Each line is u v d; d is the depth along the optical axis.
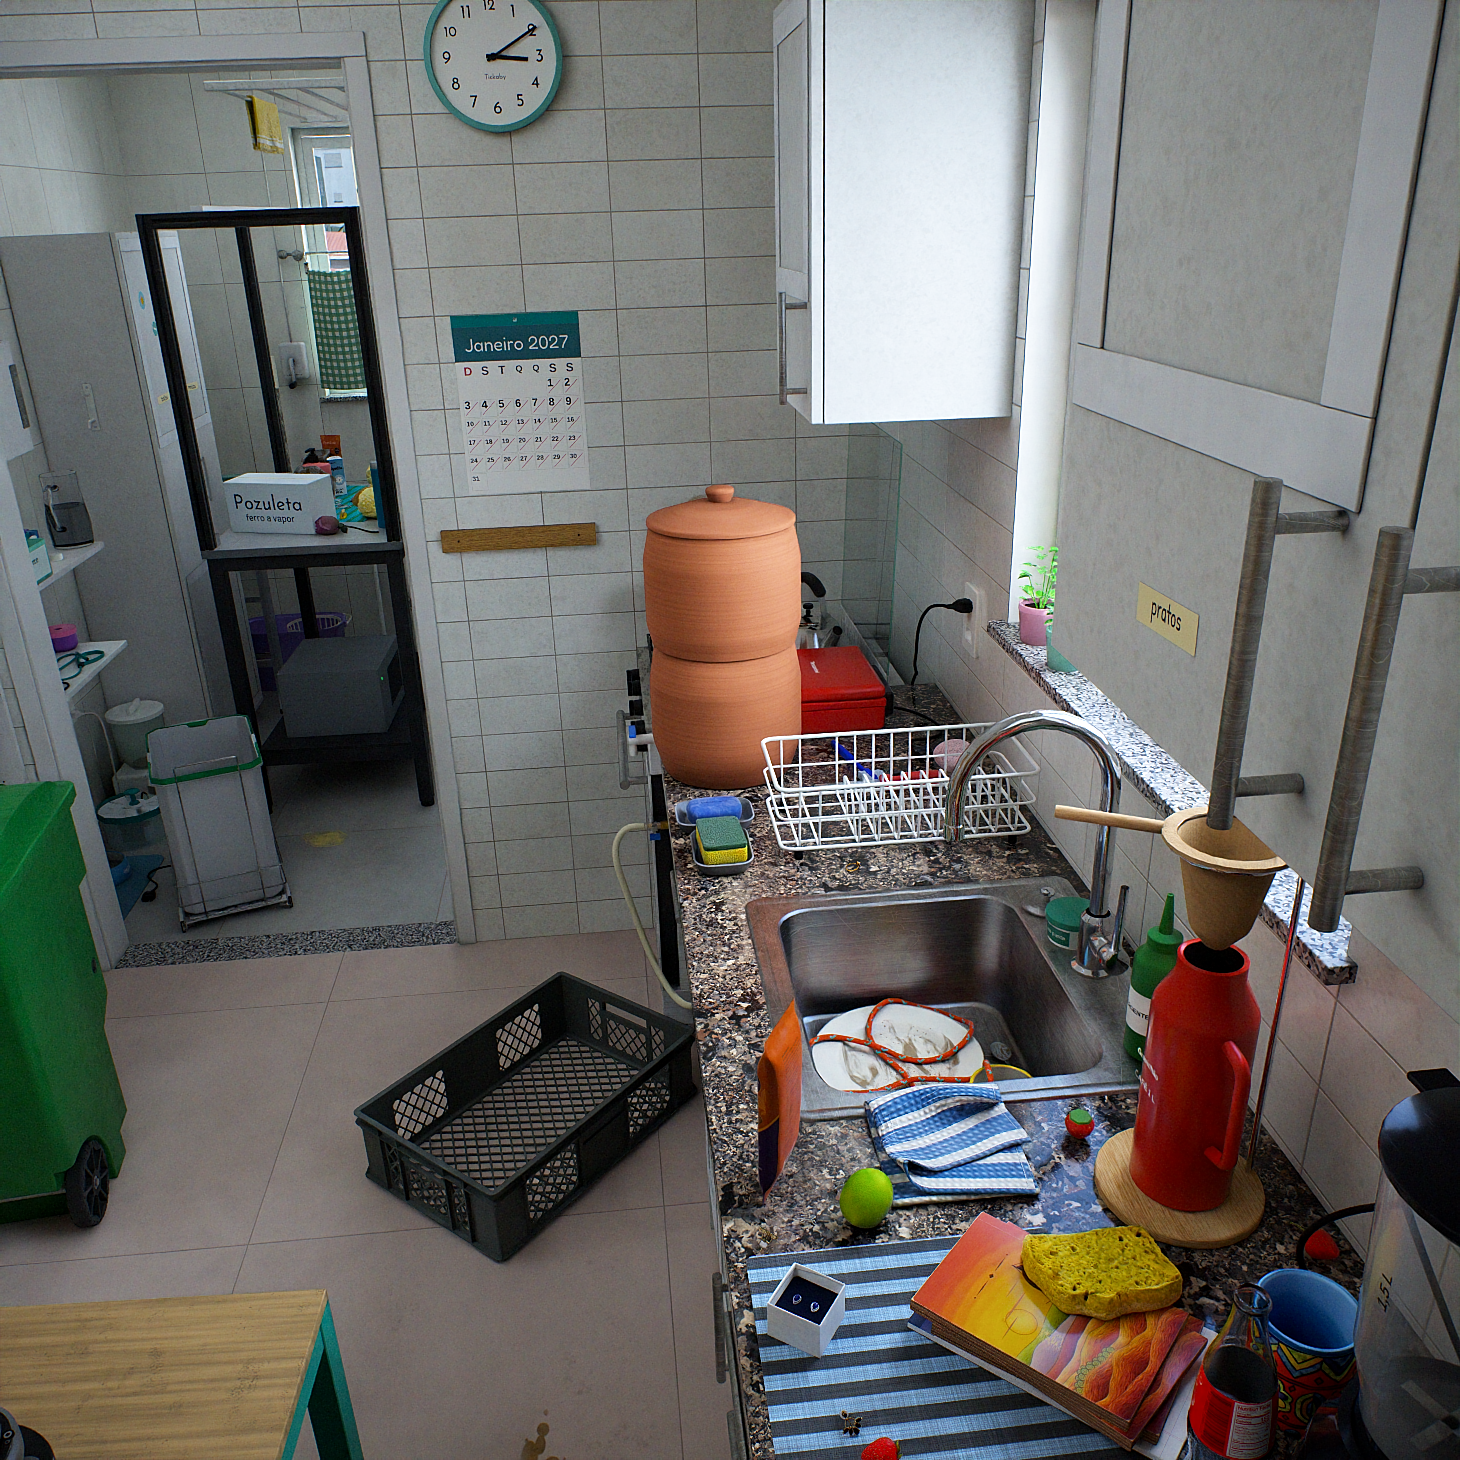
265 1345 1.369
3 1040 2.146
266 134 3.727
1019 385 1.891
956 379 1.906
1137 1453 0.948
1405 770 0.507
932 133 1.764
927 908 1.727
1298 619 0.581
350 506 4.173
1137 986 1.356
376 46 2.472
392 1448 1.937
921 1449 0.957
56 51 2.409
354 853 3.794
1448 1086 0.767
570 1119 2.635
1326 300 0.540
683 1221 2.366
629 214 2.644
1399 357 0.493
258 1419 1.282
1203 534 0.669
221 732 3.627
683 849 1.885
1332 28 0.521
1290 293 0.568
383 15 2.452
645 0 2.489
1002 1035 1.713
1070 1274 1.038
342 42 2.455
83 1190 2.318
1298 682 0.584
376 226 2.594
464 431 2.784
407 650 3.870
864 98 1.737
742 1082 1.375
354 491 4.436
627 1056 2.810
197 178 4.655
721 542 1.894
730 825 1.849
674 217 2.655
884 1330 1.061
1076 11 1.684
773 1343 1.052
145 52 2.426
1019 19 1.717
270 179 4.682
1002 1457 0.949
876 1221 1.154
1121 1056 1.393
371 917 3.440
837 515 2.951
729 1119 1.319
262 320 4.301
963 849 1.860
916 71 1.730
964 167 1.786
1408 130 0.473
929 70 1.731
